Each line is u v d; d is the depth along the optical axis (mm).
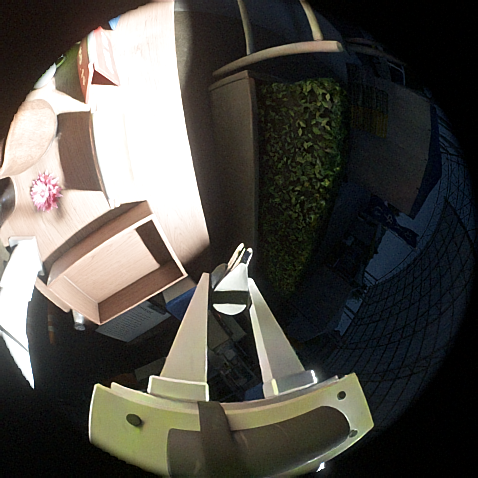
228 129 789
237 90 553
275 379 59
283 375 62
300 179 668
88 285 292
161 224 371
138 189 289
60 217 186
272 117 591
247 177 889
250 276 1577
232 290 127
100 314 309
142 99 181
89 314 263
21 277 75
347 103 373
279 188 855
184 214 399
